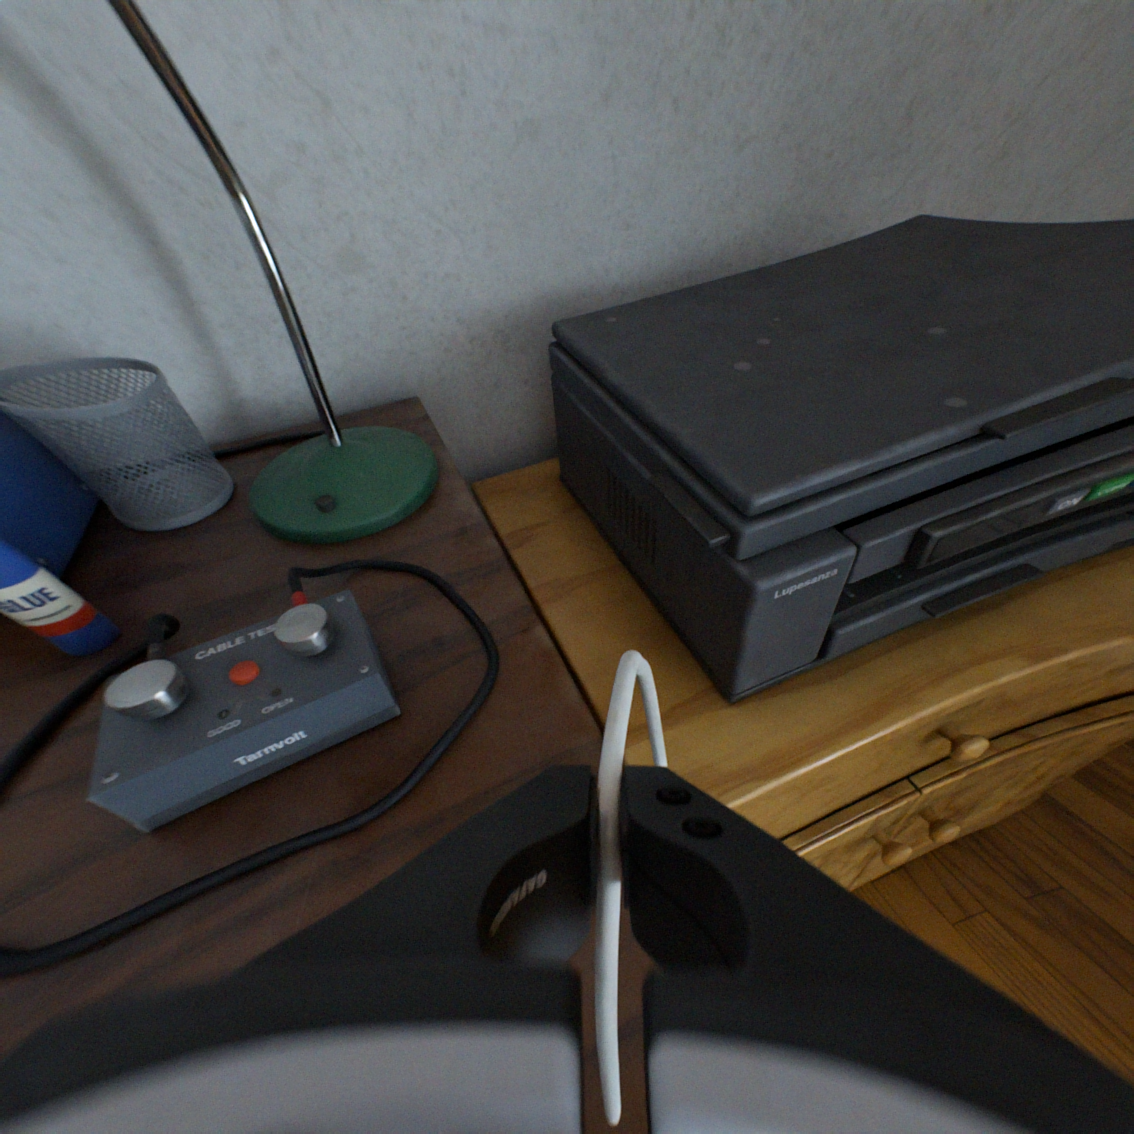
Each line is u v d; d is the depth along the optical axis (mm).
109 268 478
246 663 303
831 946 67
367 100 470
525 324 620
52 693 360
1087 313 447
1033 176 782
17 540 404
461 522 446
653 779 110
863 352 452
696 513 377
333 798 297
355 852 277
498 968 51
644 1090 216
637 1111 213
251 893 270
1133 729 696
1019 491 401
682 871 88
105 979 259
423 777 301
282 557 432
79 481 473
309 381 439
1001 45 669
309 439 524
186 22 434
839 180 667
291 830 287
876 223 722
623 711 118
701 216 624
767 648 413
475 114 498
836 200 680
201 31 436
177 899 268
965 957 868
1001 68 682
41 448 453
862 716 439
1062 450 425
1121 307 444
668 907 91
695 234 634
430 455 492
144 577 427
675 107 555
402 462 477
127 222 467
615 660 491
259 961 67
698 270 661
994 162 744
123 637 387
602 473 536
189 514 463
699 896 86
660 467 421
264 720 283
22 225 460
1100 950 888
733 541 362
